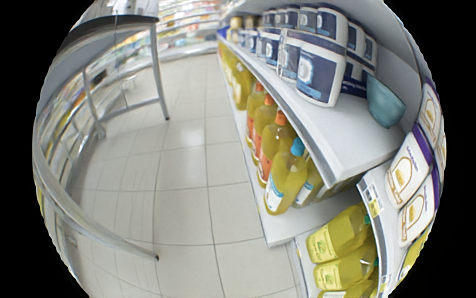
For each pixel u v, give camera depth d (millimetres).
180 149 945
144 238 531
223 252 539
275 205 431
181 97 1451
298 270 441
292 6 298
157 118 1201
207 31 3225
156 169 830
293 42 250
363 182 199
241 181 794
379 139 202
